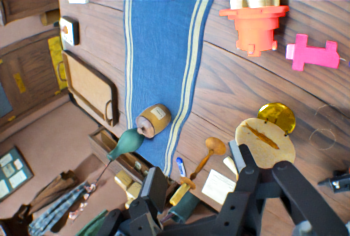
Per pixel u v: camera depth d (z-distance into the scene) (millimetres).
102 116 755
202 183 605
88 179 2035
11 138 2149
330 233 51
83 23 534
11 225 1401
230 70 344
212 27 318
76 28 556
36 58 2044
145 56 453
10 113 2040
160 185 151
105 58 559
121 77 560
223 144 453
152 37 409
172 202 354
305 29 231
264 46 223
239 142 268
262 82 319
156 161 708
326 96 259
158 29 387
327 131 285
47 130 2388
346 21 188
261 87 325
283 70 285
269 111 333
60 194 1743
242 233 73
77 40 591
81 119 2652
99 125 2624
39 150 2142
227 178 516
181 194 363
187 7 322
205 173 565
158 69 451
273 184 96
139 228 94
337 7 186
